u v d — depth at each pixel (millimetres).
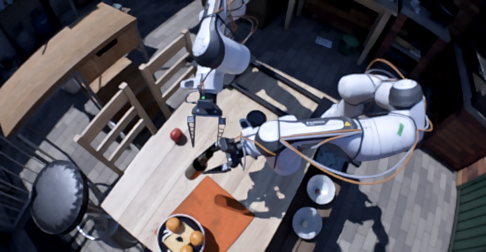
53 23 2786
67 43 1075
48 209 794
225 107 1203
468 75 1483
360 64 2430
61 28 2702
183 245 812
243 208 958
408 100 481
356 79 789
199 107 612
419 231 1557
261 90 1269
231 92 1252
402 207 1668
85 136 919
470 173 1597
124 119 1119
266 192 999
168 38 2507
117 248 1423
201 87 641
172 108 2037
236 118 1174
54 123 1901
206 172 741
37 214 776
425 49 1937
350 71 2391
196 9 2822
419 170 1841
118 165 1750
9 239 1273
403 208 1664
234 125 1154
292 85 1261
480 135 1380
